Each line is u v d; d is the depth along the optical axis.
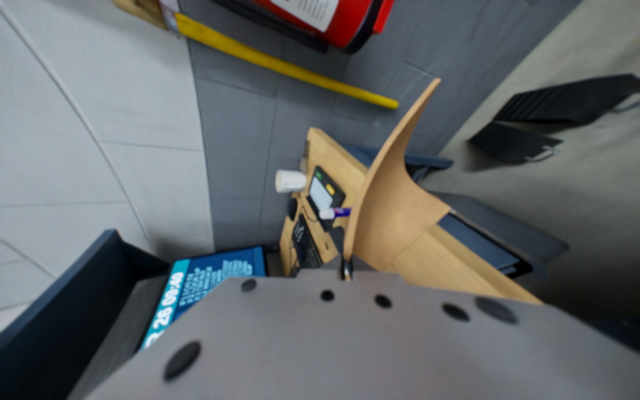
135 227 0.578
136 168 0.471
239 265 0.623
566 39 0.680
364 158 0.492
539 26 0.668
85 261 0.447
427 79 0.625
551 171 0.670
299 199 0.626
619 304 0.609
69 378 0.468
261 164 0.593
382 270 0.231
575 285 0.650
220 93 0.429
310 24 0.316
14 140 0.389
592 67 0.639
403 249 0.226
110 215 0.529
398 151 0.167
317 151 0.492
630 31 0.613
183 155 0.488
